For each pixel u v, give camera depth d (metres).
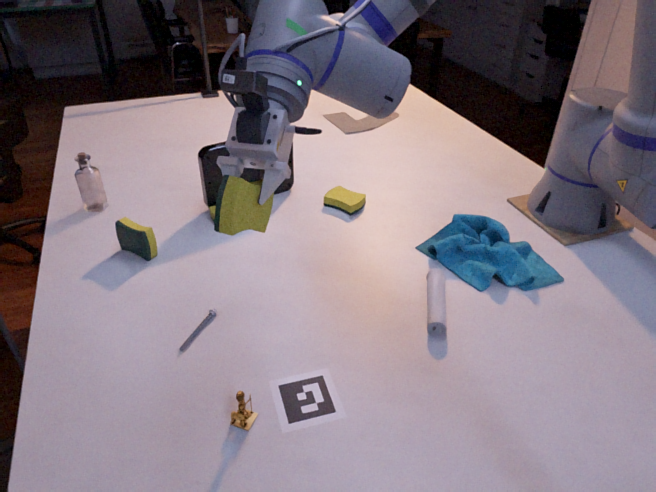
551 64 4.391
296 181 1.316
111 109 1.719
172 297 0.930
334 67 0.679
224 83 0.558
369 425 0.716
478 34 5.107
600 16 2.226
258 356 0.818
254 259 1.033
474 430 0.712
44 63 4.779
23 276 2.392
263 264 1.020
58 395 0.743
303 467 0.660
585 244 1.108
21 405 0.726
